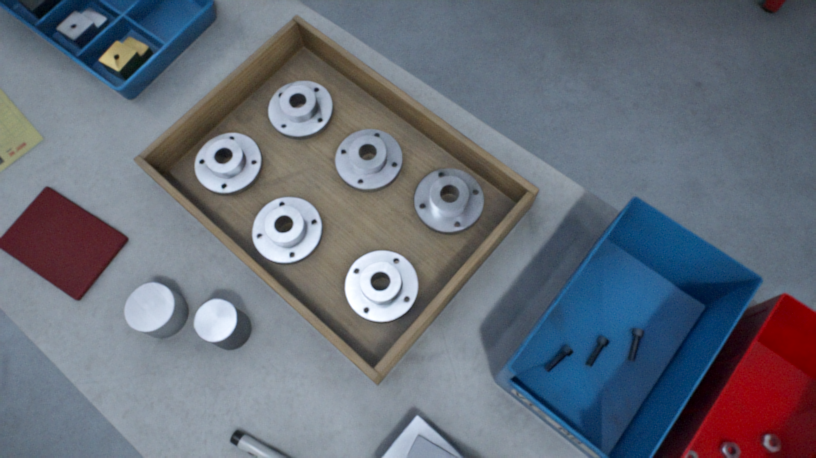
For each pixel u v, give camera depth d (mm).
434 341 694
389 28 1925
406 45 1897
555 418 592
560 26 1895
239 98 810
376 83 770
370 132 782
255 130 805
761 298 1549
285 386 684
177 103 833
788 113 1742
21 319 729
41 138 821
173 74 852
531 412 661
